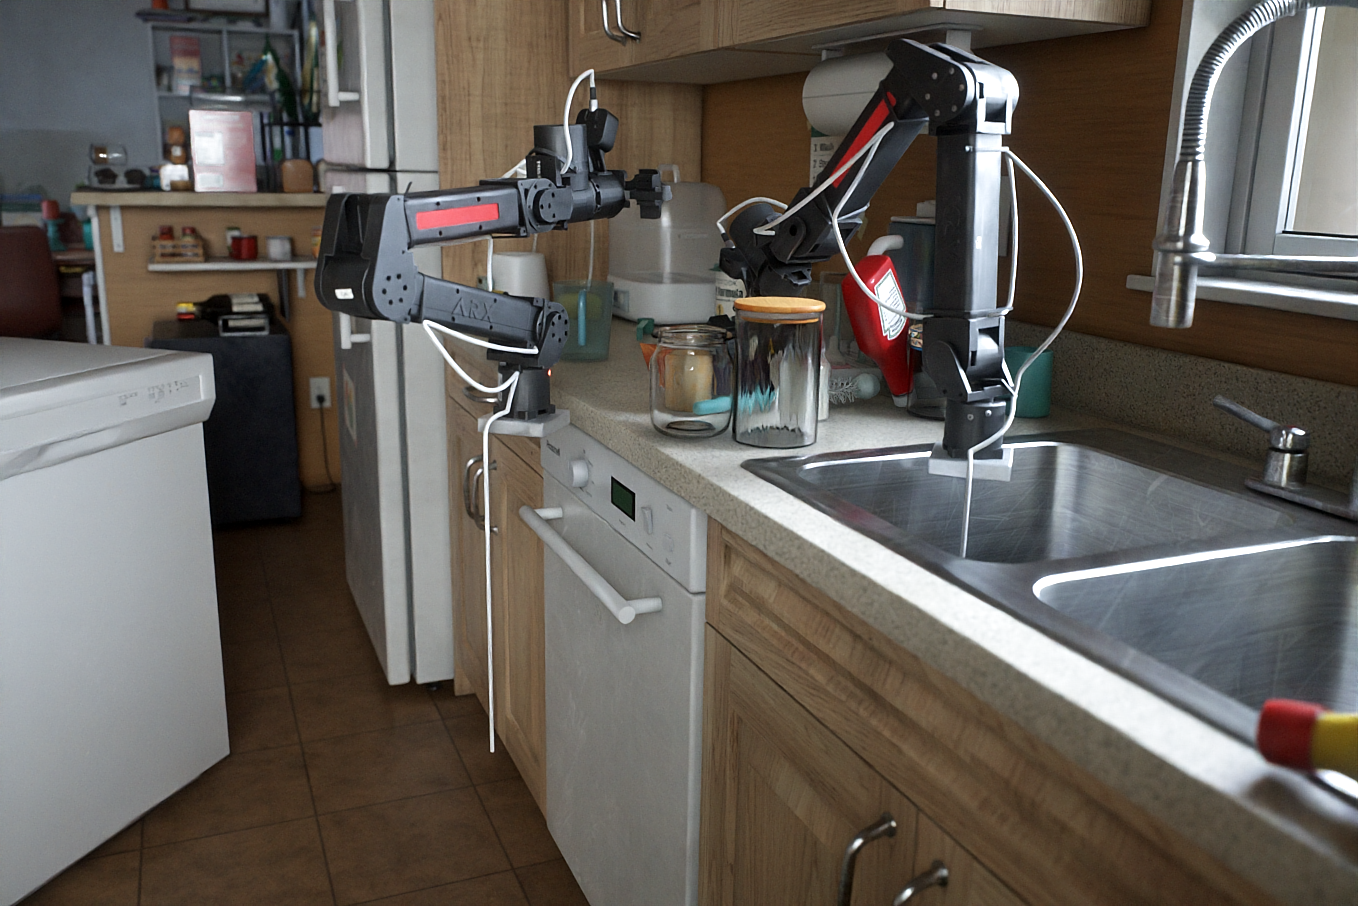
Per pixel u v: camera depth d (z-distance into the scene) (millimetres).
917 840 932
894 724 964
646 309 2254
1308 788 604
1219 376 1333
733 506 1123
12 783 1804
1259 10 978
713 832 1325
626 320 2348
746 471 1207
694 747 1344
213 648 2223
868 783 997
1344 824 571
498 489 2160
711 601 1279
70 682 1896
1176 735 658
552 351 1345
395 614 2629
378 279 1105
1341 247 1314
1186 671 979
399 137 2395
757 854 1221
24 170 6734
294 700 2677
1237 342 1330
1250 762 629
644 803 1504
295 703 2662
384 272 1110
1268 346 1292
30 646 1813
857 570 919
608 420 1445
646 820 1502
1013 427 1439
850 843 958
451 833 2160
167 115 6958
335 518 4032
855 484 1261
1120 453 1306
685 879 1389
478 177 2454
